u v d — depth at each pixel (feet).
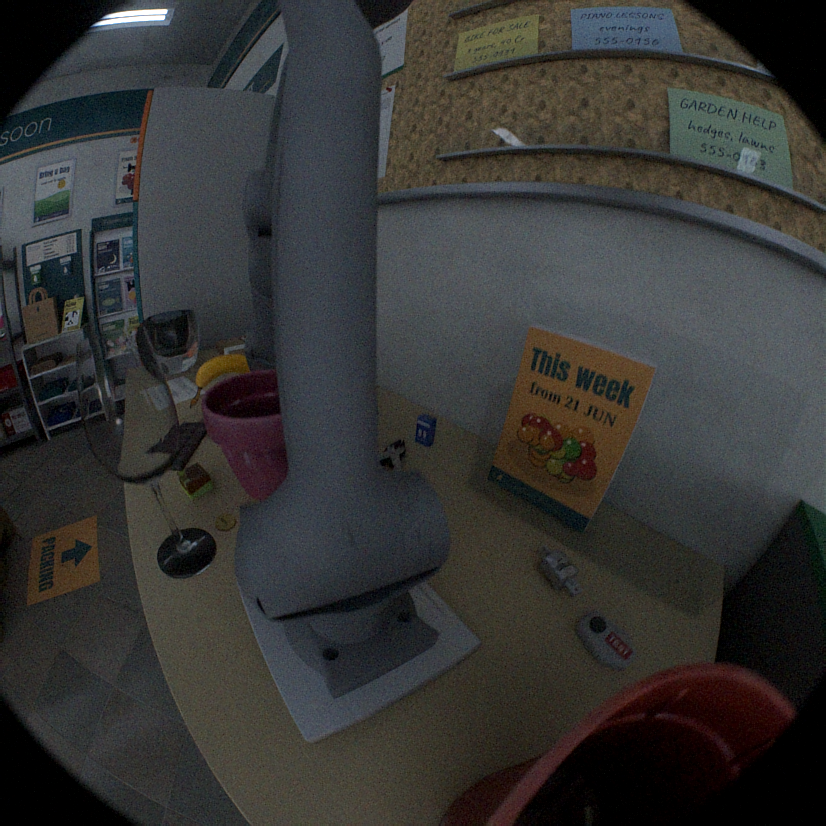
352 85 0.272
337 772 0.381
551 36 0.653
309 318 0.368
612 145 0.779
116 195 4.951
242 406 1.239
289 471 0.479
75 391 5.425
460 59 0.975
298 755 0.404
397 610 0.689
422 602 0.790
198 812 0.789
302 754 0.408
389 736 0.480
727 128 0.407
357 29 0.230
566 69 0.718
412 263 1.775
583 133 0.833
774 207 0.423
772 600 0.476
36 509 3.232
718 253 0.691
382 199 1.687
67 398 5.915
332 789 0.339
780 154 0.292
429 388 1.957
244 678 0.554
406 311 1.921
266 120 2.531
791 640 0.270
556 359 1.068
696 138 0.520
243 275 3.324
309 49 0.236
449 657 0.641
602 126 0.766
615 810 0.192
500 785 0.232
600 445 1.000
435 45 1.027
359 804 0.312
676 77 0.434
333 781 0.358
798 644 0.231
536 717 0.509
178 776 1.076
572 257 1.131
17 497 3.204
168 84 4.046
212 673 0.539
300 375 0.393
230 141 2.416
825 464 0.474
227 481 1.222
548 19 0.598
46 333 4.527
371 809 0.303
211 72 4.528
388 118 1.454
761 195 0.444
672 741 0.204
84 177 3.970
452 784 0.367
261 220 0.802
